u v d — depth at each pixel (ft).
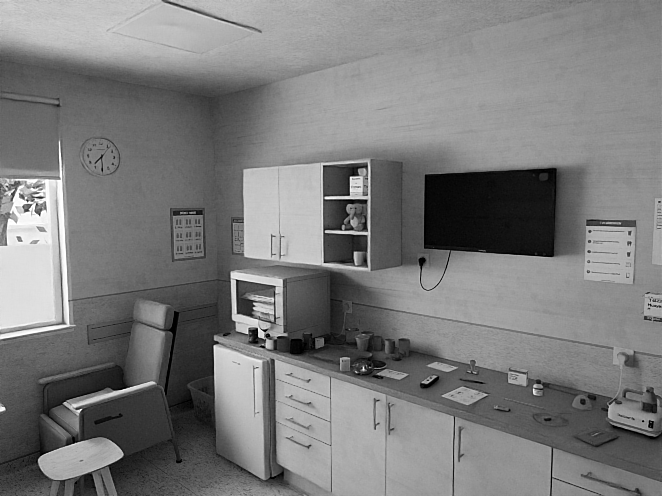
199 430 13.285
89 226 12.124
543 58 8.194
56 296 12.007
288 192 11.002
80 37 9.190
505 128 8.704
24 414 11.291
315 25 8.639
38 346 11.429
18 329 11.442
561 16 7.964
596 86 7.692
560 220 8.188
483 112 8.957
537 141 8.351
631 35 7.333
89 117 11.984
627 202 7.516
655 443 6.348
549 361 8.465
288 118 12.405
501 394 7.987
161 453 12.076
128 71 11.579
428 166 9.799
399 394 8.142
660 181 7.214
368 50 10.083
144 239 13.191
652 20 7.146
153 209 13.333
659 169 7.212
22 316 11.564
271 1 7.596
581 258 8.009
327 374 9.236
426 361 9.658
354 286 11.314
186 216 14.060
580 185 7.945
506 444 7.083
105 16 8.165
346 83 11.065
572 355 8.205
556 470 6.630
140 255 13.133
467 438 7.498
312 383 9.716
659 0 7.073
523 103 8.464
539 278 8.484
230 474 11.125
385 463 8.611
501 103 8.722
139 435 10.854
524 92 8.440
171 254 13.802
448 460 7.750
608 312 7.796
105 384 12.320
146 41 9.319
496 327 9.059
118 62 10.835
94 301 12.312
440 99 9.520
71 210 11.797
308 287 11.017
